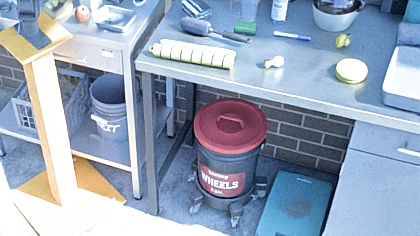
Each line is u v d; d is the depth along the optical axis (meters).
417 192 2.091
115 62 2.390
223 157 2.520
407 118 1.880
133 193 2.987
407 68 2.019
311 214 2.735
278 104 2.789
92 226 2.885
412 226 2.207
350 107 1.939
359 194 2.217
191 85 2.857
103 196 2.979
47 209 2.967
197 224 2.823
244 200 2.742
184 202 2.914
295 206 2.774
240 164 2.555
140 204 2.938
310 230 2.682
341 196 2.264
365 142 2.047
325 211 2.738
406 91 1.951
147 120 2.448
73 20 2.424
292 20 2.260
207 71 2.131
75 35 2.374
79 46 2.420
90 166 3.117
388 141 2.002
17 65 3.442
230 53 2.137
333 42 2.152
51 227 2.893
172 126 3.136
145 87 2.326
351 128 2.696
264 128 2.520
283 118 2.832
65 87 3.180
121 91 2.959
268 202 2.807
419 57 1.996
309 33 2.200
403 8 2.185
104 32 2.348
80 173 3.094
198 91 2.956
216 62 2.112
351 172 2.164
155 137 2.529
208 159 2.591
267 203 2.804
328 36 2.177
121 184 3.033
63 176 2.828
